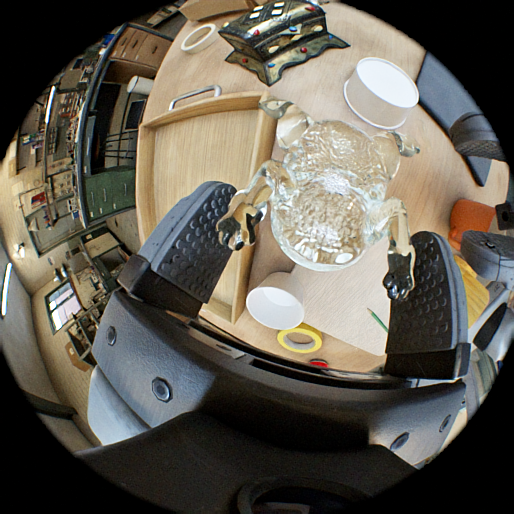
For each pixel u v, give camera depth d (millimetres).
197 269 56
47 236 1071
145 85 586
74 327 1059
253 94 110
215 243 64
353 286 223
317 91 113
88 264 2101
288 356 399
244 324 396
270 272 282
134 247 2209
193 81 146
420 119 60
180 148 223
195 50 88
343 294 237
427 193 111
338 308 253
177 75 139
